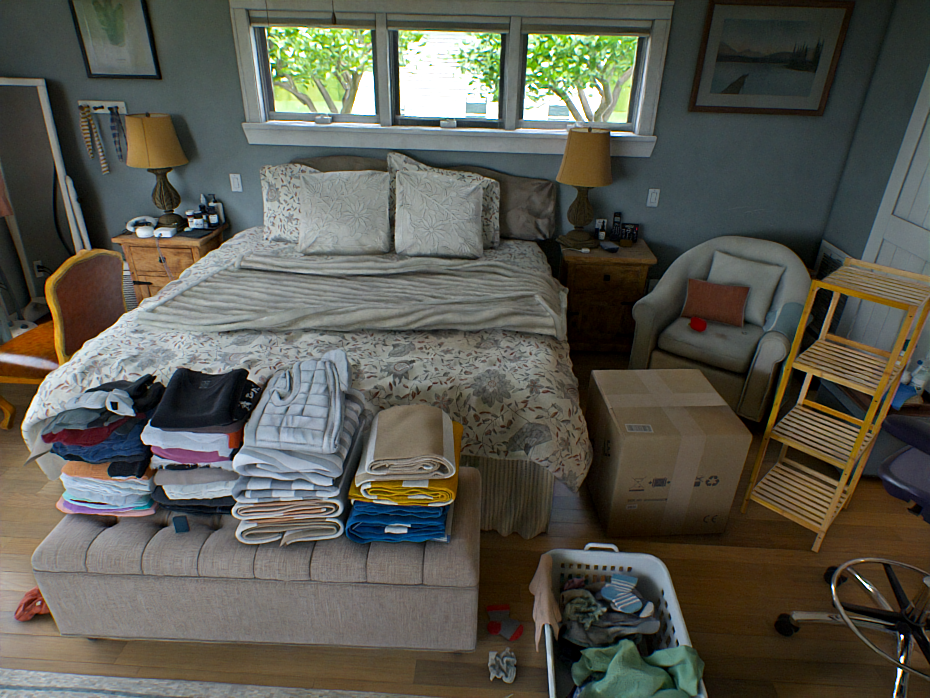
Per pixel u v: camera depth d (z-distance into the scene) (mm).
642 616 1802
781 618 2062
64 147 3850
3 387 3345
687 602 2160
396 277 3024
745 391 3041
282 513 1729
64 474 1804
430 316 2484
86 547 1748
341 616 1805
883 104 3313
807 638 2040
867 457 2488
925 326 2849
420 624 1813
